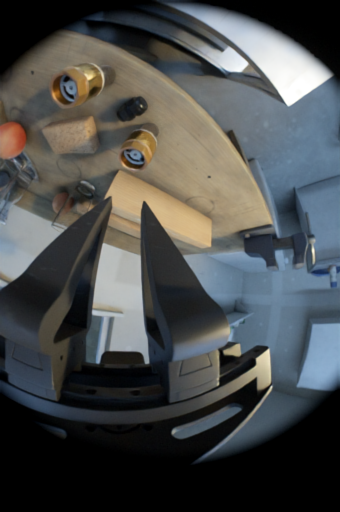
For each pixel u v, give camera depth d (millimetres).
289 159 720
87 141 151
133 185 256
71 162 227
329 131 295
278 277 1225
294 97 85
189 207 332
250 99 455
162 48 268
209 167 206
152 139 129
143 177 262
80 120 122
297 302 901
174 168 225
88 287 54
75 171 257
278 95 106
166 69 400
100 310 506
